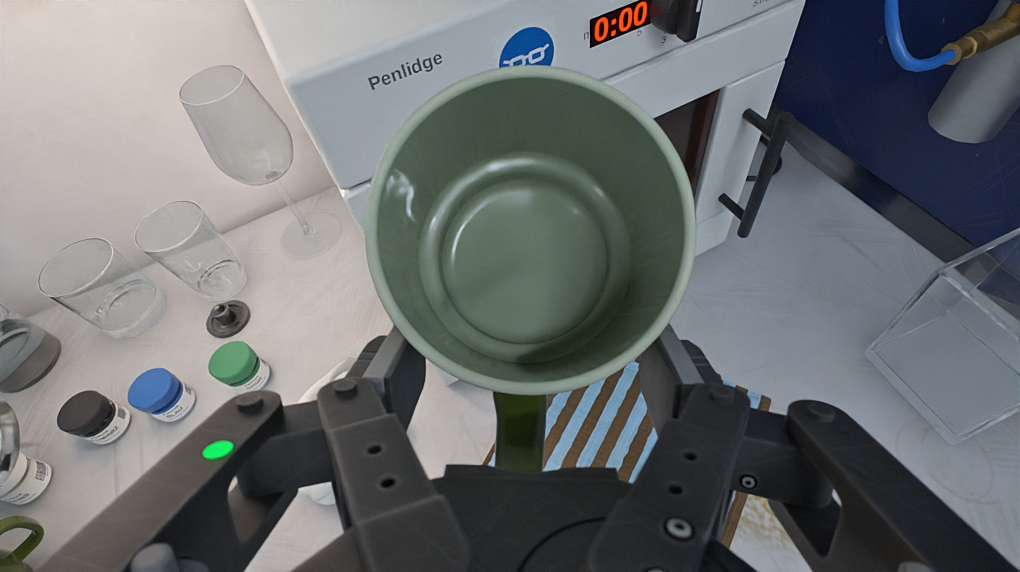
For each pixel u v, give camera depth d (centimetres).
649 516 7.1
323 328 60.6
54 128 54.3
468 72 29.2
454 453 50.7
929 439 46.8
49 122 53.7
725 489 9.0
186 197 66.3
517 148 18.8
